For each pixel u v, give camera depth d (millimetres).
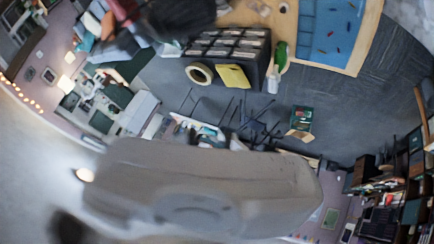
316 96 1690
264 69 485
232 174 107
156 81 3537
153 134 6271
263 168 115
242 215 75
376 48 712
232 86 526
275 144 3597
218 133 2436
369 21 222
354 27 274
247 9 430
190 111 4442
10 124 545
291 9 357
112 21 1123
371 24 223
